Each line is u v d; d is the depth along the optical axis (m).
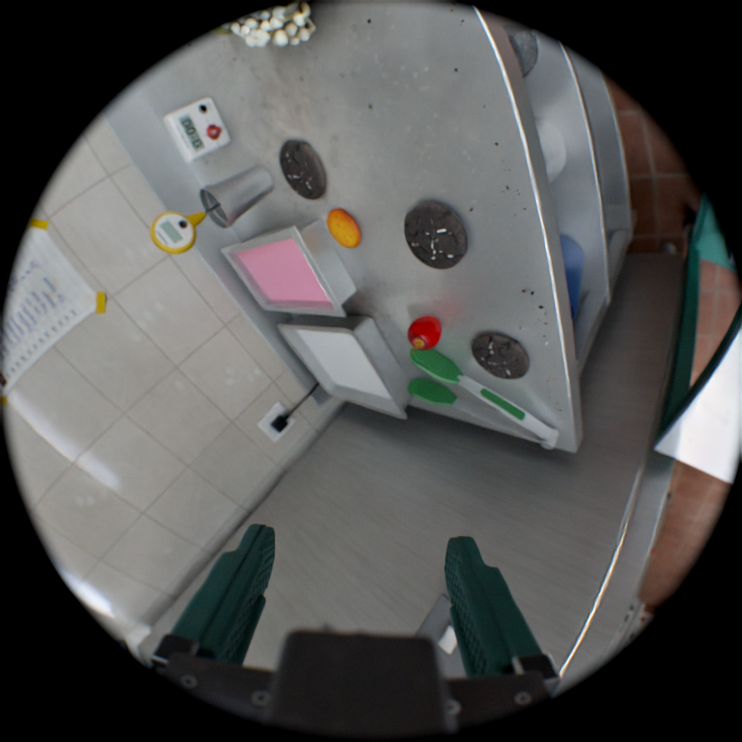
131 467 0.683
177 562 0.774
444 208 0.367
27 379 0.526
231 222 0.498
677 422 0.417
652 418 0.555
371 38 0.275
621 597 0.392
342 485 0.780
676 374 0.520
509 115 0.263
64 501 0.590
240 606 0.101
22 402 0.522
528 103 0.269
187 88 0.474
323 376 0.925
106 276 0.604
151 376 0.691
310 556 0.672
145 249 0.645
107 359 0.627
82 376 0.599
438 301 0.494
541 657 0.082
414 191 0.384
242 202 0.495
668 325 0.680
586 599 0.412
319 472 0.847
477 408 0.604
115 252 0.608
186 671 0.064
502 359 0.469
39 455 0.551
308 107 0.381
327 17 0.277
